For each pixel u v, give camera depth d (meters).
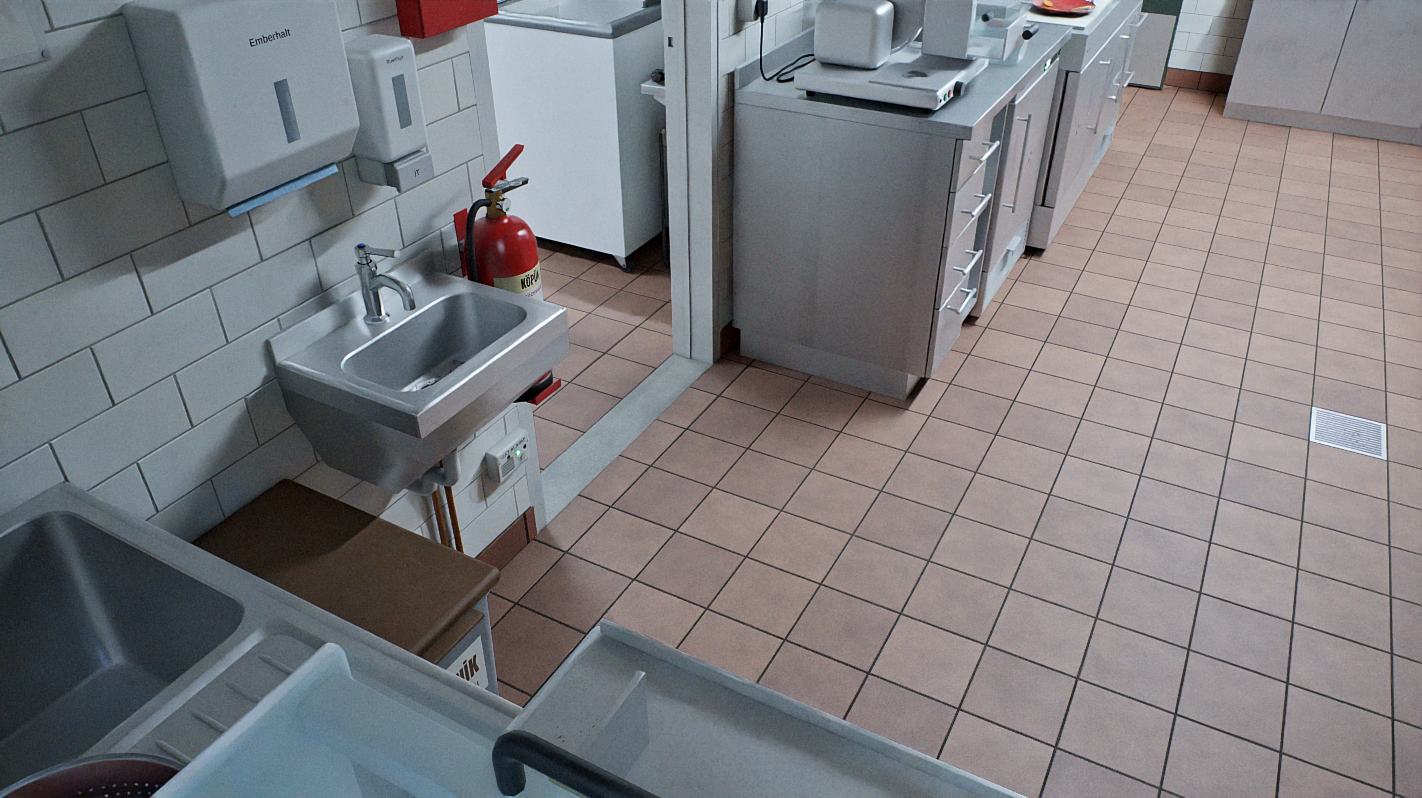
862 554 2.525
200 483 1.623
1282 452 2.863
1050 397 3.110
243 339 1.623
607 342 3.414
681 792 0.728
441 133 1.898
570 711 0.790
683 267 3.142
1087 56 3.557
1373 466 2.804
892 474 2.797
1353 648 2.247
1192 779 1.971
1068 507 2.669
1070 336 3.422
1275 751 2.023
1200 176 4.644
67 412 1.392
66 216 1.319
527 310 1.835
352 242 1.775
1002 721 2.094
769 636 2.298
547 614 2.361
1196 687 2.161
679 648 2.270
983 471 2.803
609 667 0.827
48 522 1.341
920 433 2.957
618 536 2.589
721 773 0.742
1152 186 4.544
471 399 1.667
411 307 1.742
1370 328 3.453
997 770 1.994
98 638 1.447
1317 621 2.317
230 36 1.332
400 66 1.645
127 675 1.460
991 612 2.354
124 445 1.484
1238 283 3.741
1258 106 5.262
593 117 3.514
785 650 2.263
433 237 1.956
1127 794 1.945
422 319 1.846
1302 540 2.550
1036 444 2.906
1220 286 3.722
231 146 1.379
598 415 3.049
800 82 2.759
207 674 1.103
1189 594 2.395
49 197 1.293
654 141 3.727
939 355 3.038
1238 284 3.734
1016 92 2.924
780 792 0.728
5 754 1.345
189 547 1.273
